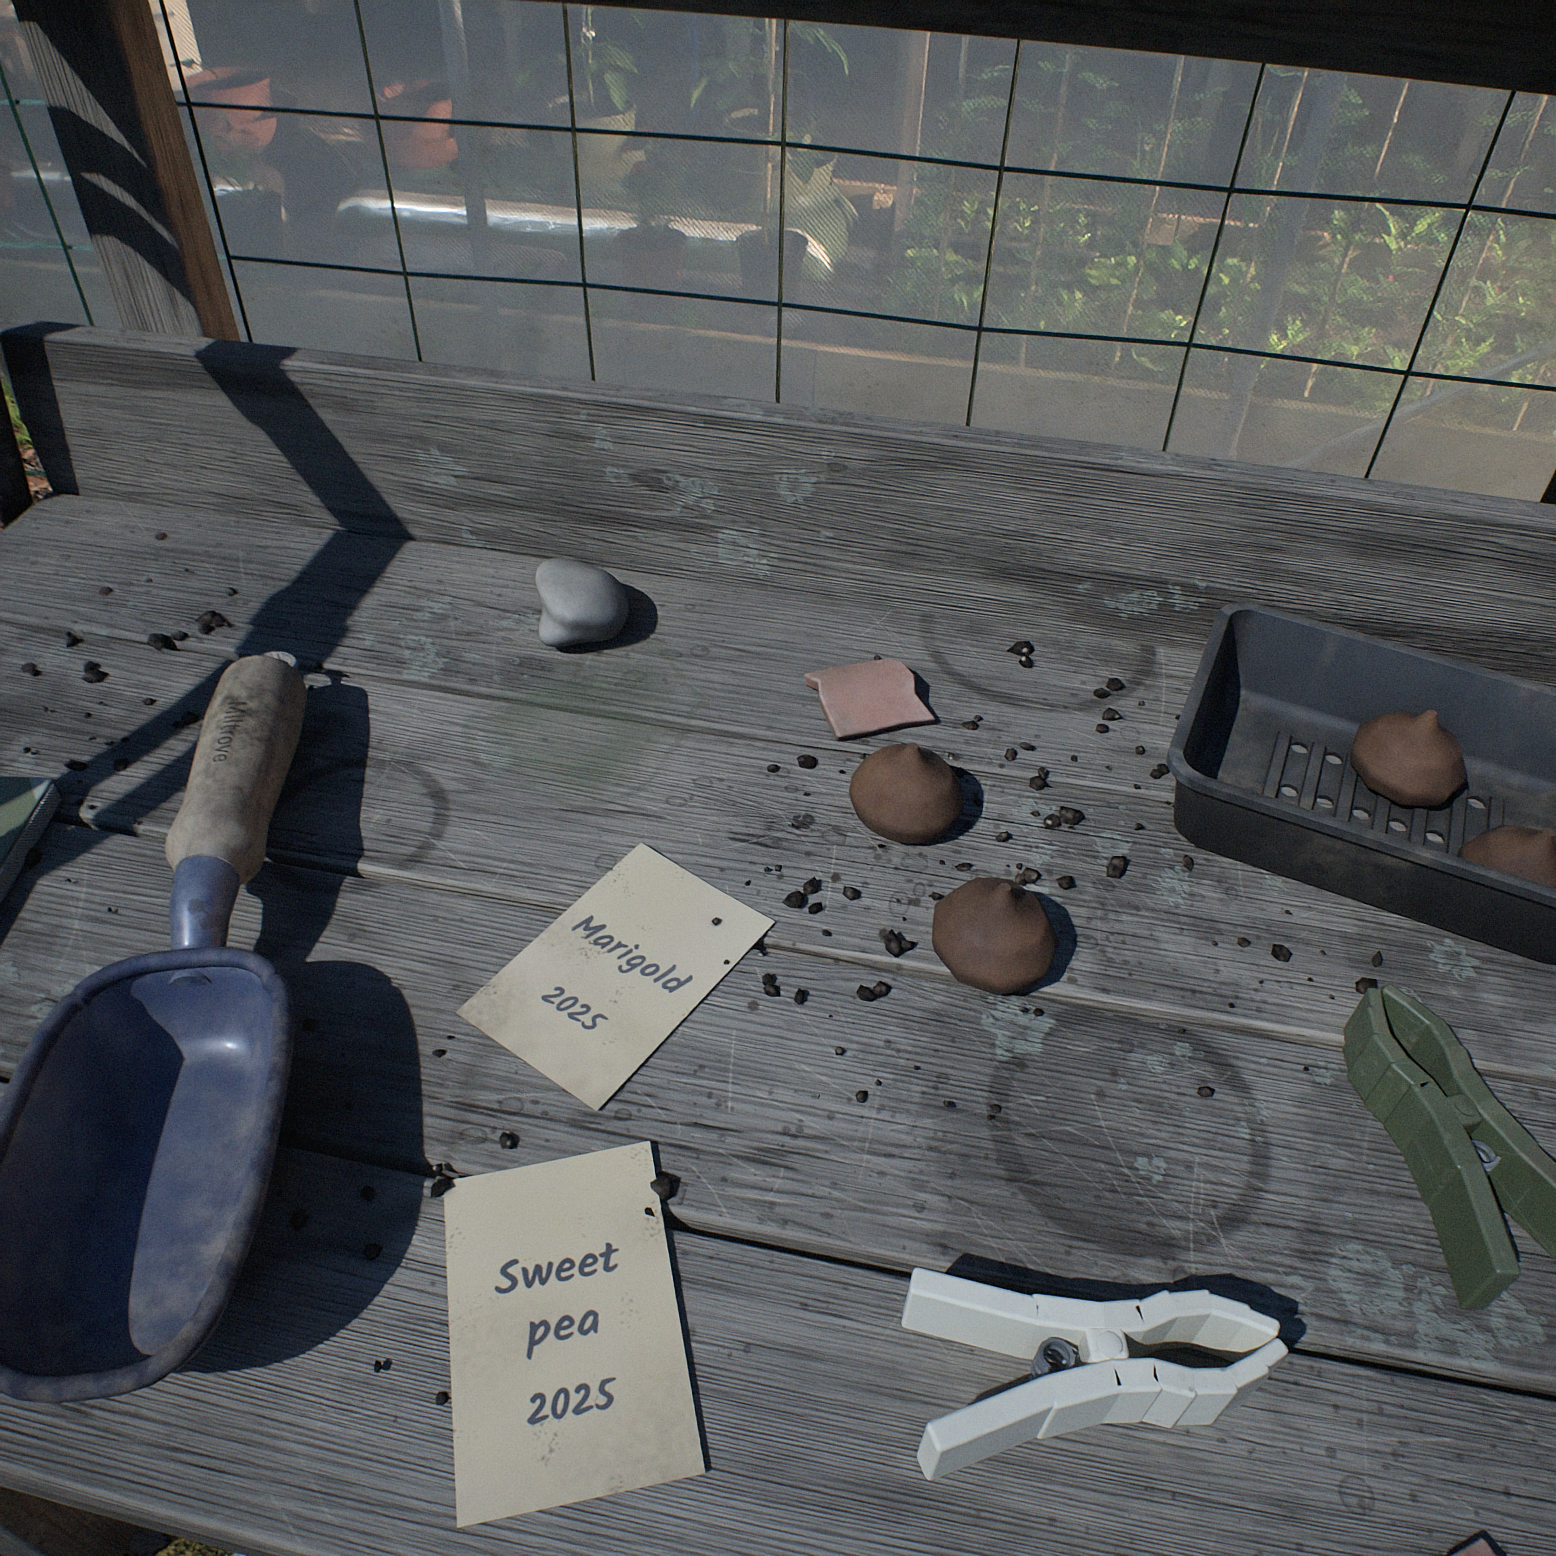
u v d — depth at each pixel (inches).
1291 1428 13.20
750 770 20.45
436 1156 15.26
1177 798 18.88
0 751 20.26
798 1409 13.23
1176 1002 17.29
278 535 25.06
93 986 15.26
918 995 17.25
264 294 80.56
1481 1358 13.76
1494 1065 16.70
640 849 18.95
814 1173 15.25
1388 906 18.30
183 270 22.84
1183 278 68.55
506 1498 12.41
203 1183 14.59
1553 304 65.35
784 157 21.89
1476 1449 13.06
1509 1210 14.95
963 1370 13.58
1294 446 73.90
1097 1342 12.79
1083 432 76.07
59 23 20.04
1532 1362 13.73
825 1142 15.56
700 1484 12.66
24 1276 13.10
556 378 22.70
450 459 23.73
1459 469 72.74
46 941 17.44
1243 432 74.15
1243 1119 15.95
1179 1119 15.93
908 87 64.64
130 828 19.22
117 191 21.95
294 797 19.69
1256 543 21.57
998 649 22.98
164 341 23.48
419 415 23.18
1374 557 21.29
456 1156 15.26
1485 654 22.13
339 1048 16.33
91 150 21.50
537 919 18.03
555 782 20.11
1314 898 18.76
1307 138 63.93
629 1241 14.41
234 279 25.52
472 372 22.80
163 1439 12.77
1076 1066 16.47
